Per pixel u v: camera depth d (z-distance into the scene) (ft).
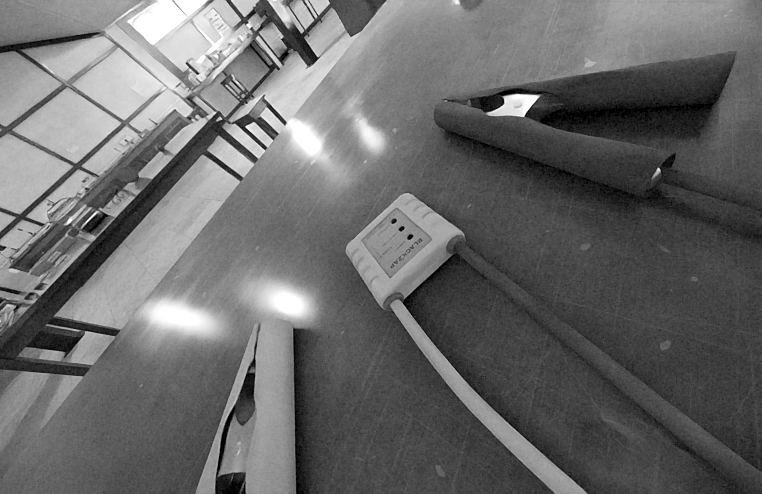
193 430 0.739
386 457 0.470
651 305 0.403
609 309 0.426
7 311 5.557
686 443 0.296
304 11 25.444
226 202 1.653
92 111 16.112
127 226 6.004
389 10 2.233
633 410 0.355
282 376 0.610
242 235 1.273
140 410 0.916
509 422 0.412
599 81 0.582
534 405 0.408
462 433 0.434
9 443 8.494
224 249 1.289
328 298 0.755
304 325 0.745
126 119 17.223
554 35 0.894
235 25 21.171
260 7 21.879
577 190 0.560
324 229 0.953
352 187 1.012
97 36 15.804
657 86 0.524
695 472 0.306
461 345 0.508
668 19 0.687
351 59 1.998
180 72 18.957
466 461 0.413
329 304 0.740
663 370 0.361
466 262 0.599
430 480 0.422
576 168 0.538
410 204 0.693
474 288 0.557
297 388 0.642
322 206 1.047
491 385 0.450
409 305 0.612
